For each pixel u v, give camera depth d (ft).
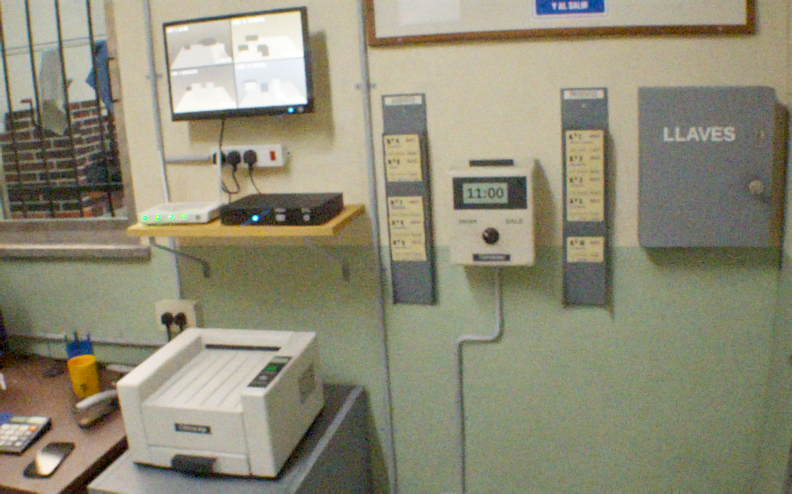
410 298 6.245
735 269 5.562
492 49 5.593
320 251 5.751
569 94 5.528
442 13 5.567
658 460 6.136
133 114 6.495
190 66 5.898
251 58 5.754
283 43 5.658
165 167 6.553
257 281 6.622
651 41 5.282
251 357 5.912
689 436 6.011
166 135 6.467
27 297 7.373
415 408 6.570
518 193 5.458
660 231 5.350
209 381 5.488
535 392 6.250
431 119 5.856
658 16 5.183
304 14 5.561
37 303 7.357
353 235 6.278
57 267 7.163
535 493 6.508
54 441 5.626
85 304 7.190
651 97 5.116
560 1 5.328
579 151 5.509
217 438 5.077
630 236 5.708
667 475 6.152
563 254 5.868
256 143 6.275
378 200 6.142
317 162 6.185
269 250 6.510
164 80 6.332
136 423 5.211
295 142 6.186
